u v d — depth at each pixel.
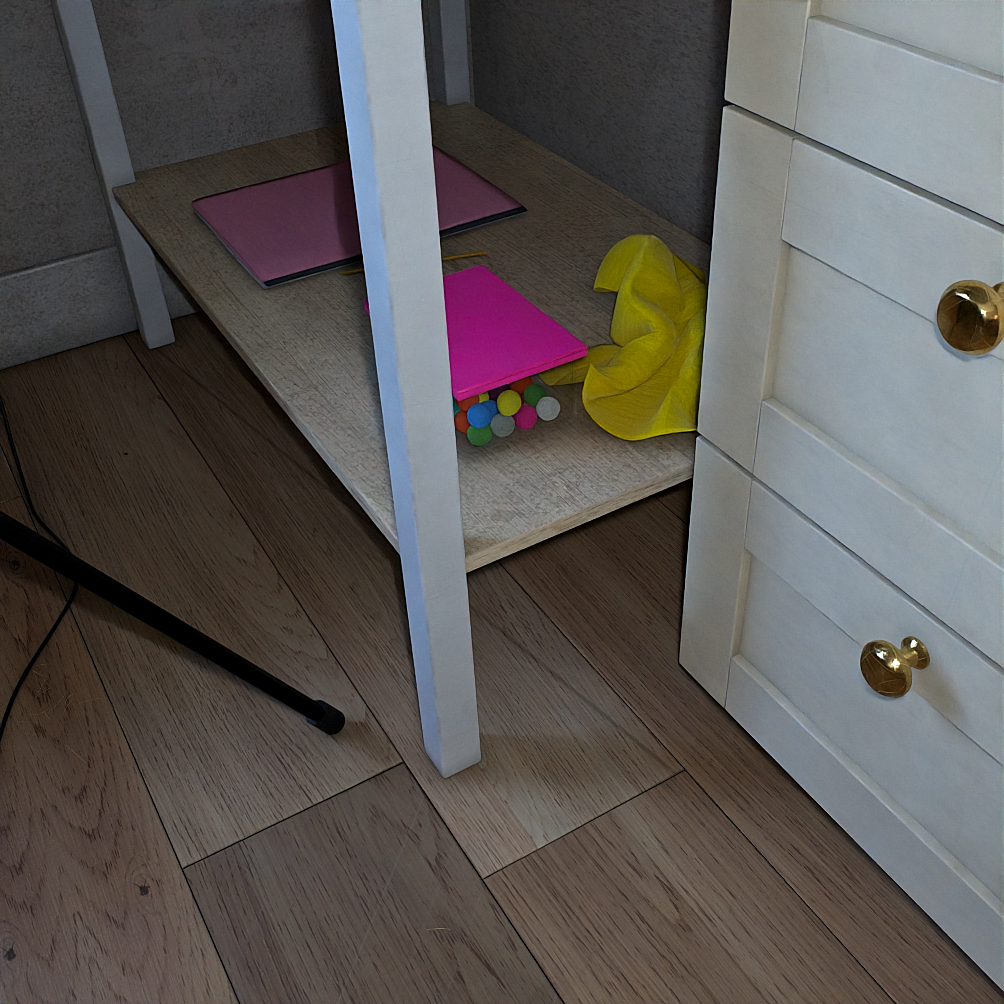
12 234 1.399
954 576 0.614
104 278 1.471
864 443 0.651
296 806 0.927
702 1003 0.788
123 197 1.333
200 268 1.188
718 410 0.751
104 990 0.811
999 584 0.587
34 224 1.406
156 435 1.341
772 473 0.724
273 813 0.923
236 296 1.138
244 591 1.128
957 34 0.505
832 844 0.882
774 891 0.853
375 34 0.579
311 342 1.064
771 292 0.663
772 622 0.798
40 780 0.957
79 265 1.446
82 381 1.439
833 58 0.562
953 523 0.611
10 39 1.287
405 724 0.990
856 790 0.765
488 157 1.387
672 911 0.843
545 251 1.190
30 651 1.074
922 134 0.531
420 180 0.636
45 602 1.126
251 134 1.487
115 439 1.338
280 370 1.028
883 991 0.790
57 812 0.931
